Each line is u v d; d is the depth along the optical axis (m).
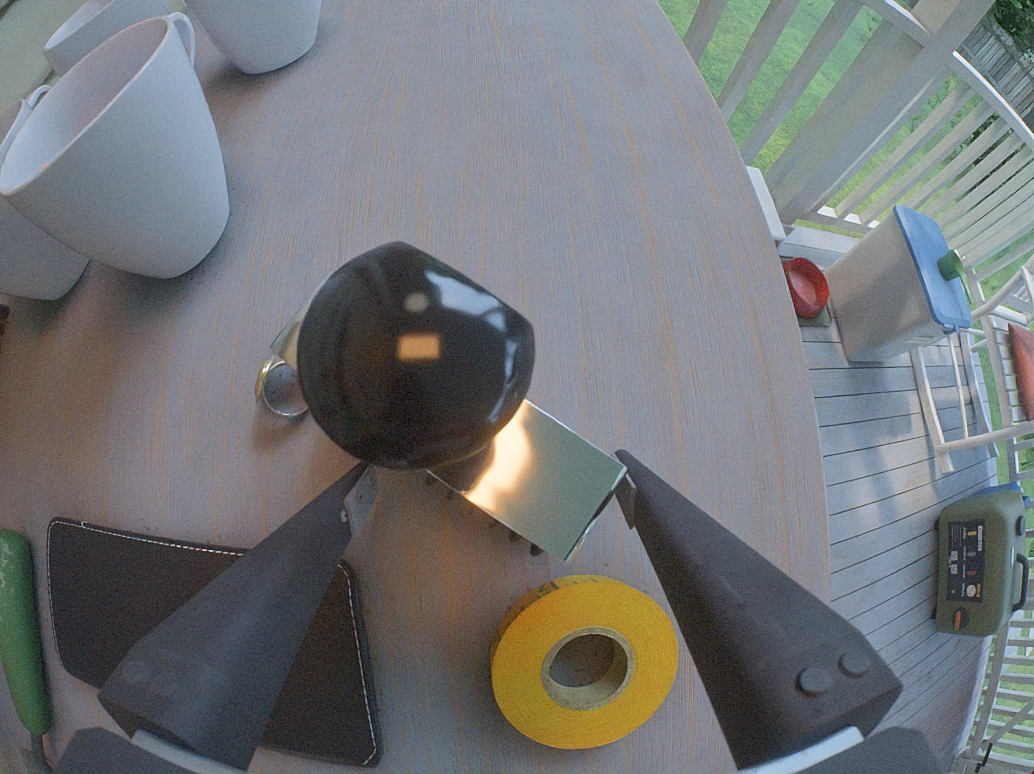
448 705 0.130
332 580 0.132
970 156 0.683
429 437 0.054
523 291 0.171
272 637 0.055
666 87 0.216
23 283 0.115
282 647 0.057
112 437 0.140
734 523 0.155
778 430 0.166
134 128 0.082
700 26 0.579
